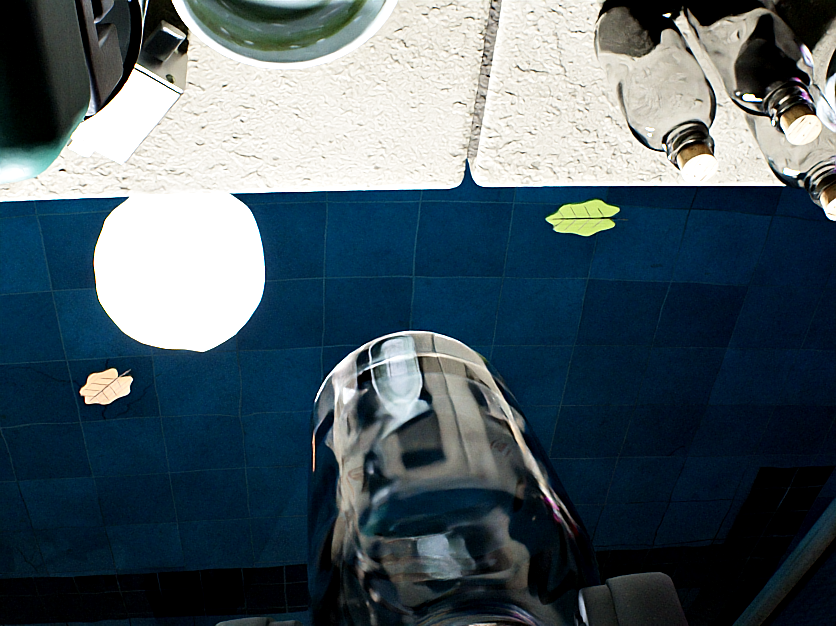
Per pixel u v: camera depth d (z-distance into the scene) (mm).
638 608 105
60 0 125
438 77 457
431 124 478
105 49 149
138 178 481
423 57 448
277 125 467
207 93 449
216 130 465
